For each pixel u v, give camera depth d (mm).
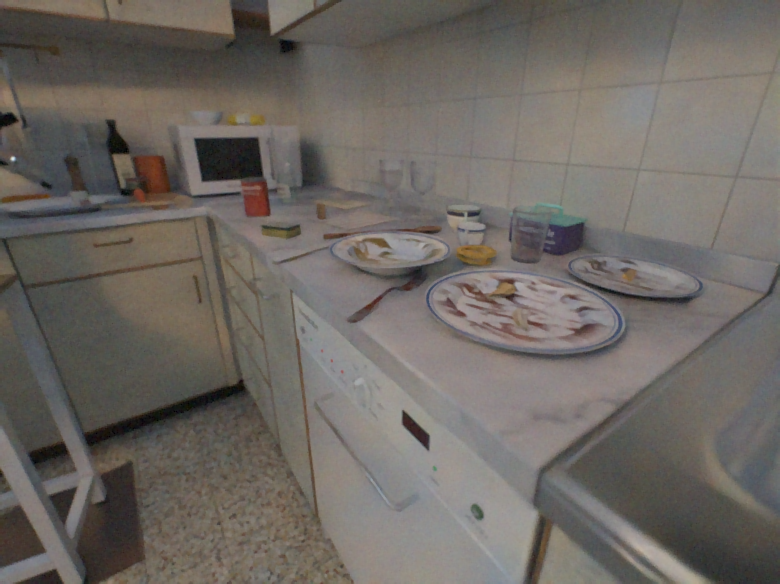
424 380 397
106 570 1029
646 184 726
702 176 653
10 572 900
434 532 502
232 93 1788
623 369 410
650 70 681
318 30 1132
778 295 587
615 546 248
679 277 621
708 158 641
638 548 236
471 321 498
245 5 1706
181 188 1755
